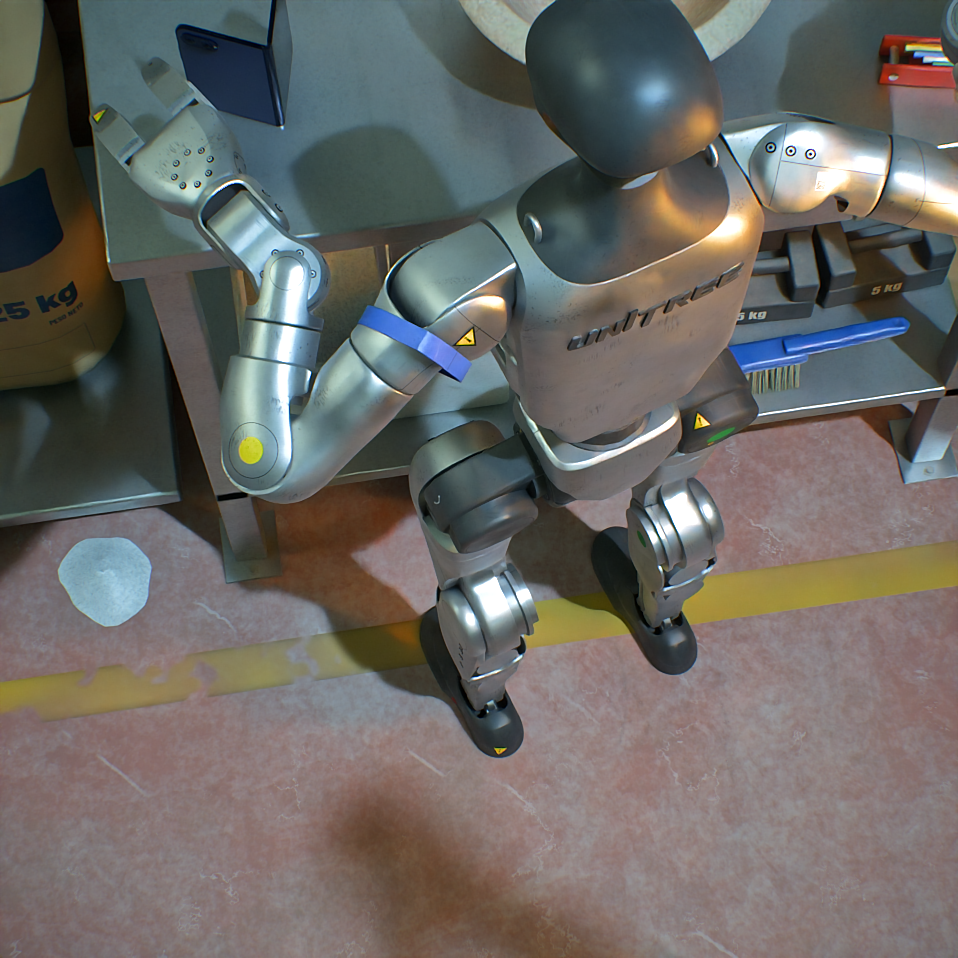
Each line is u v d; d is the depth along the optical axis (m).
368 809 2.544
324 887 2.507
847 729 2.580
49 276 2.429
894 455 2.726
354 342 1.586
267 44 1.824
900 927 2.484
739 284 1.656
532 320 1.577
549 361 1.626
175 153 1.672
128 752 2.575
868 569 2.662
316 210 1.897
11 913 2.498
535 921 2.489
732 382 1.989
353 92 1.947
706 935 2.481
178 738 2.581
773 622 2.635
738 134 1.599
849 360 2.530
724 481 2.713
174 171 1.665
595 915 2.491
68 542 2.685
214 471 2.407
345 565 2.670
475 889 2.504
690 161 1.581
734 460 2.724
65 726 2.589
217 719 2.590
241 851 2.525
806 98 1.940
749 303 2.513
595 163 1.426
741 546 2.676
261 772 2.563
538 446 1.904
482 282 1.554
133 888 2.509
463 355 1.583
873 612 2.640
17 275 2.398
